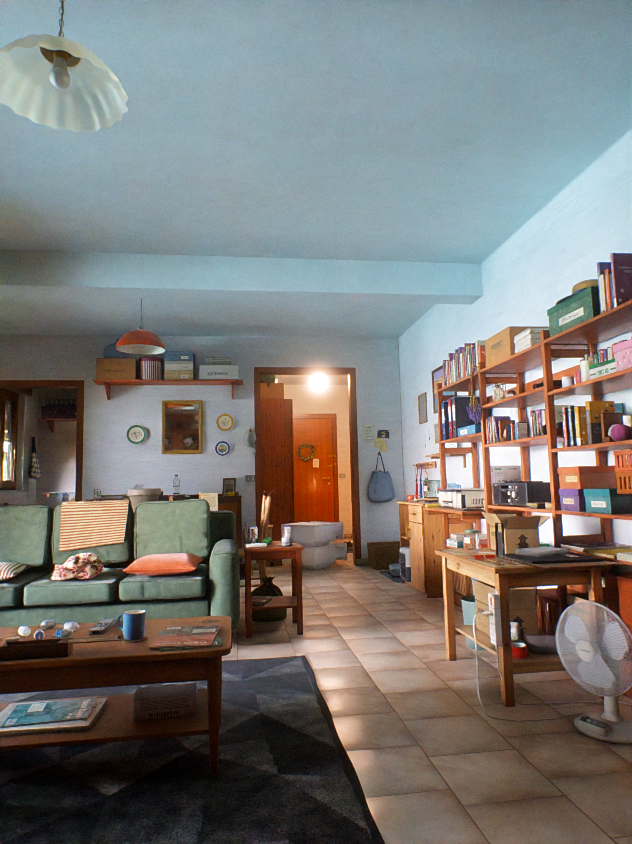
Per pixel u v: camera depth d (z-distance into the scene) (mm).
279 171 3406
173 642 2080
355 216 4005
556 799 1827
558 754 2124
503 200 3826
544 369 3305
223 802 1845
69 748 2256
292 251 4583
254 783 1958
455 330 5527
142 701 2142
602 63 2579
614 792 1859
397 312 6306
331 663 3259
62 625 2433
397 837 1652
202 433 6967
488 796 1853
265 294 4747
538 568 2629
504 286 4526
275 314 6272
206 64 2527
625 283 2757
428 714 2515
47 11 2227
